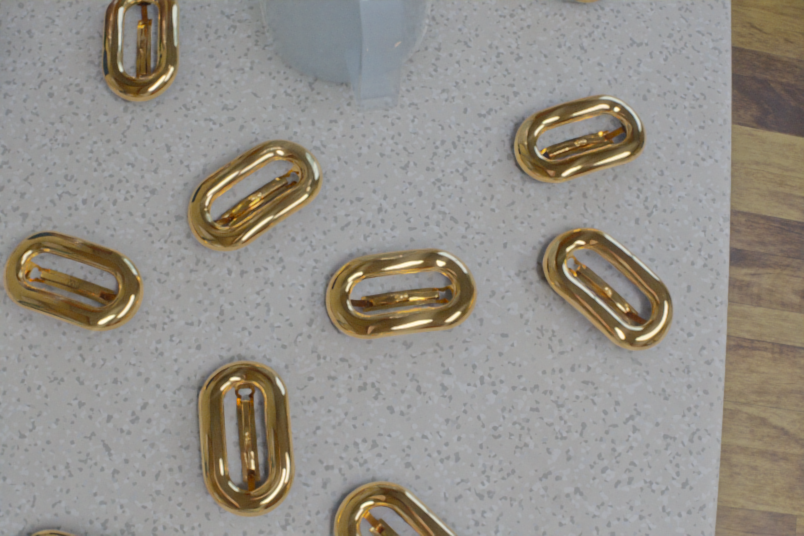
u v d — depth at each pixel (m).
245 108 0.540
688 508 0.472
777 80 1.636
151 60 0.549
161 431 0.476
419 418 0.483
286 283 0.506
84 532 0.458
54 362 0.486
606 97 0.533
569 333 0.501
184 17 0.560
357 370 0.491
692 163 0.539
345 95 0.545
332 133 0.537
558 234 0.520
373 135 0.537
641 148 0.526
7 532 0.456
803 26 1.680
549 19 0.568
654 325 0.490
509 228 0.521
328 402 0.485
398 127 0.539
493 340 0.499
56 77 0.544
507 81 0.552
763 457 1.405
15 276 0.486
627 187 0.532
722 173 0.537
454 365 0.494
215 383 0.471
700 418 0.488
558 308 0.506
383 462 0.475
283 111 0.540
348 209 0.521
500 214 0.523
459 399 0.488
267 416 0.465
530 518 0.468
